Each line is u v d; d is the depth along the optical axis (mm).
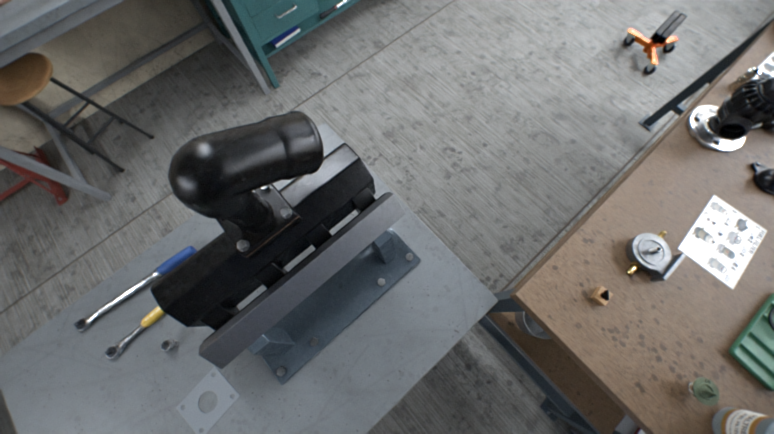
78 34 1686
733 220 752
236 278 570
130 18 1794
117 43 1839
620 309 689
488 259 1636
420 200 1759
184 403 688
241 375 707
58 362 723
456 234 1687
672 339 665
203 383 701
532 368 1277
